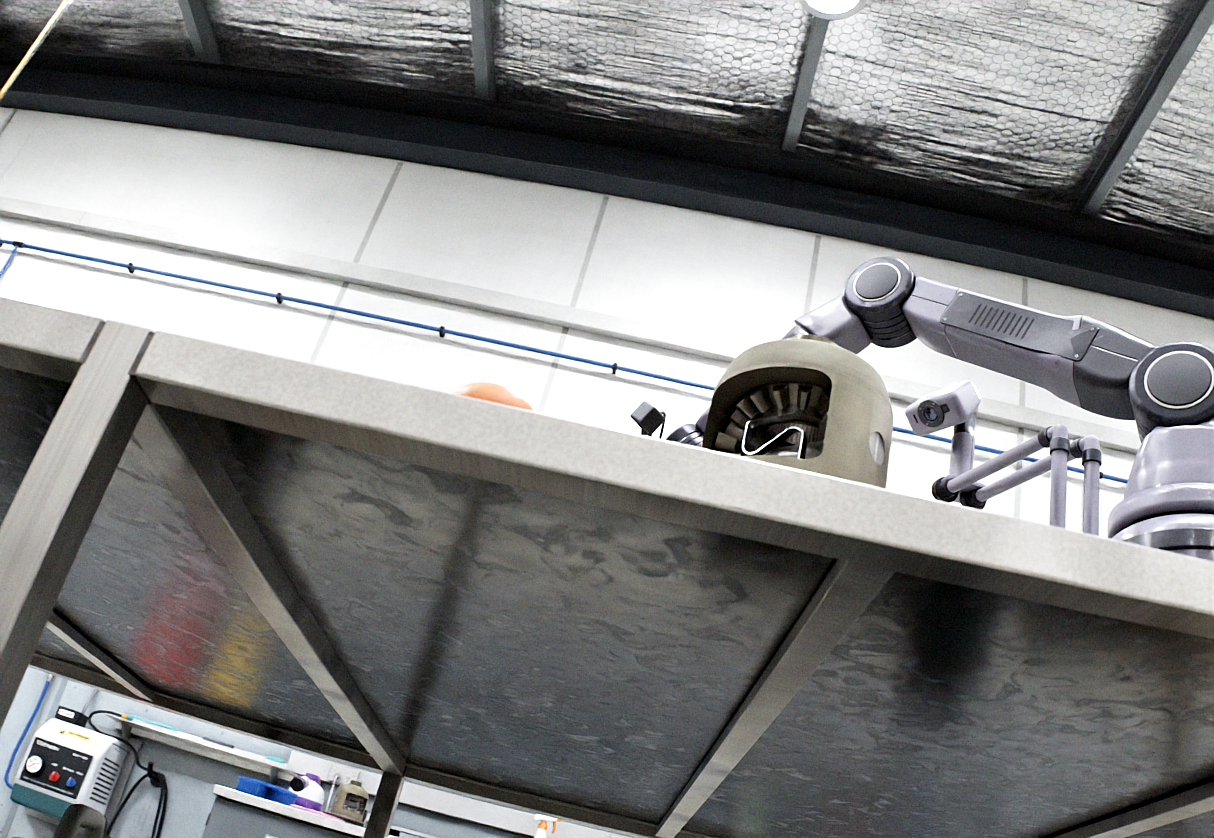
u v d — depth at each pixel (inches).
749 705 31.21
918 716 30.73
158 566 35.86
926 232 228.97
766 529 20.10
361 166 237.34
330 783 172.30
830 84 218.15
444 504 24.72
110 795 168.15
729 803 48.51
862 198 232.86
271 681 48.52
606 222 231.44
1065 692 26.43
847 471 25.65
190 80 237.53
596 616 29.14
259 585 31.72
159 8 232.97
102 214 229.29
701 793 44.60
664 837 58.25
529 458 20.10
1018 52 198.53
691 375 213.46
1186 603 19.05
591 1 211.18
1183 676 23.86
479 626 32.52
